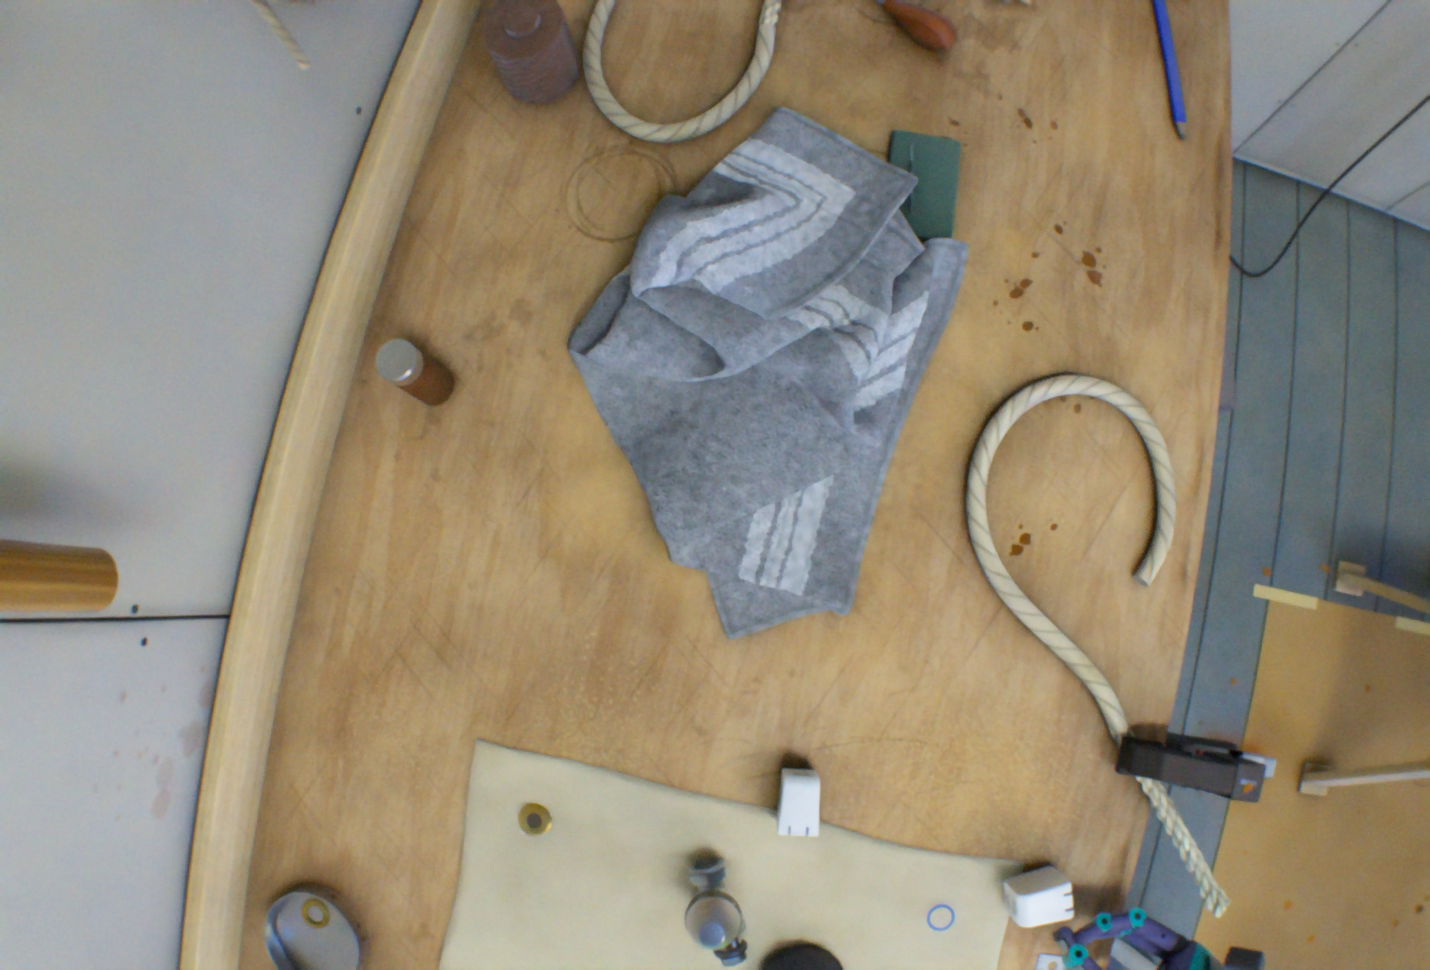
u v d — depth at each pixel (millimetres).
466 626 646
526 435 663
